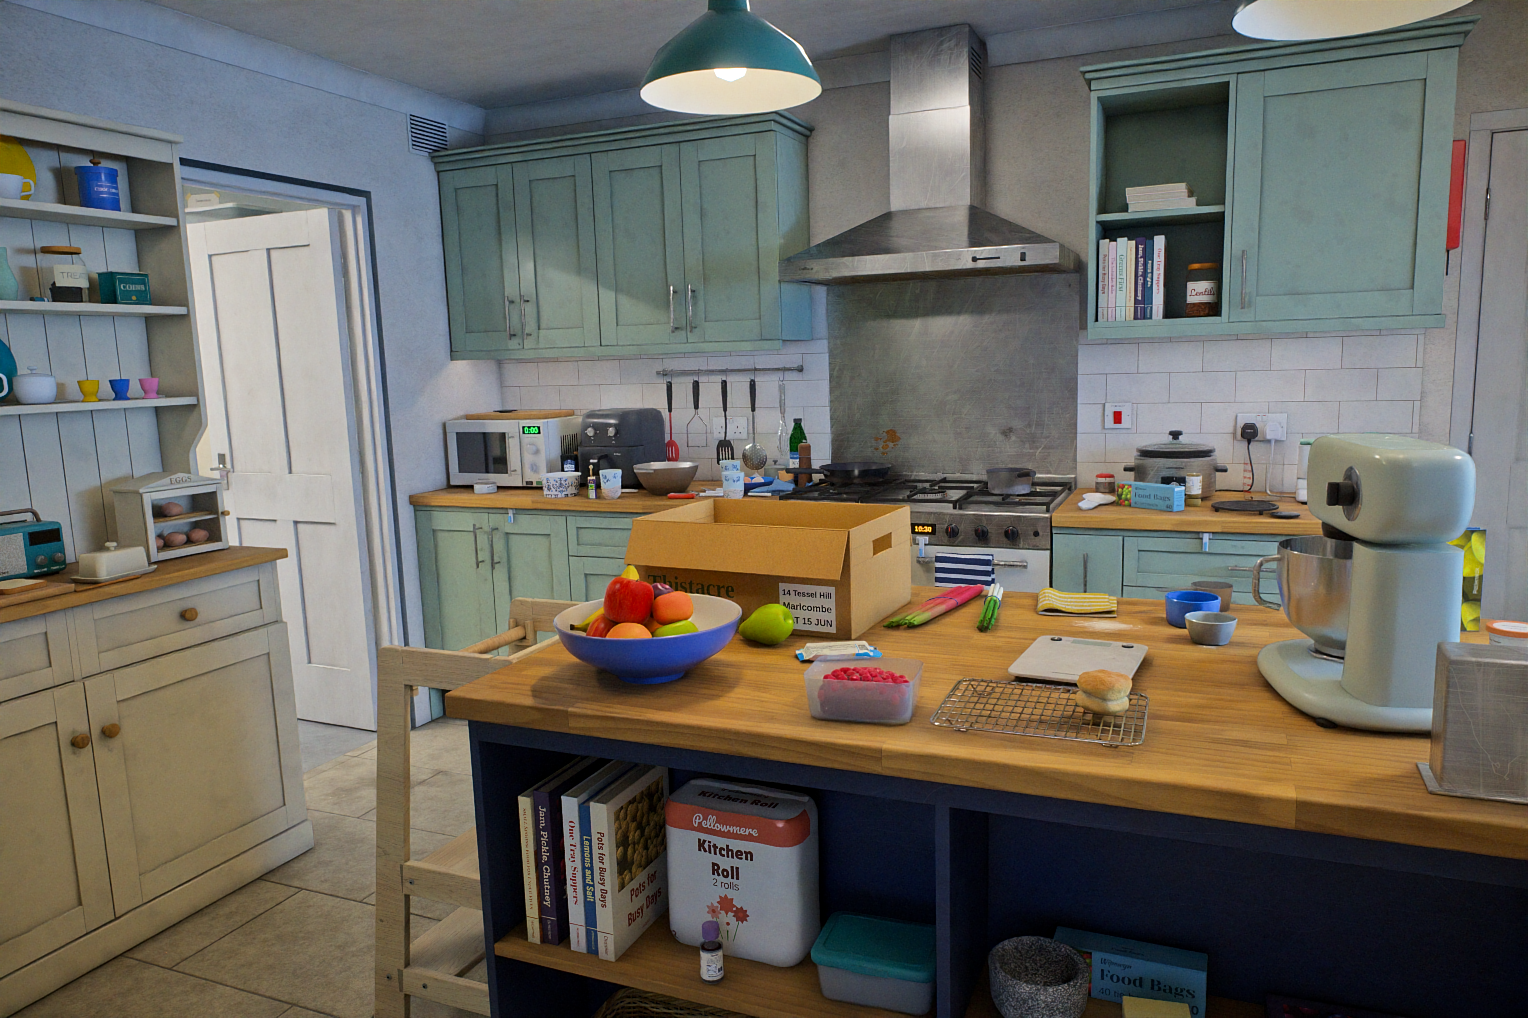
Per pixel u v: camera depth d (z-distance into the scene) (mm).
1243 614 1872
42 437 2744
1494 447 3157
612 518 3696
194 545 2883
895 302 3788
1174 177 3354
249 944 2579
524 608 2308
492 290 4094
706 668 1646
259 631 2896
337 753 3846
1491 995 1312
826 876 1658
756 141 3572
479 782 1592
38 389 2587
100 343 2879
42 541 2620
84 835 2461
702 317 3750
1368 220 2917
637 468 3737
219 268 4051
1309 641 1565
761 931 1547
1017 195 3570
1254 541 2891
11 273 2541
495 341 4115
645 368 4222
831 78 3748
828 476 3709
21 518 2702
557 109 4181
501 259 4056
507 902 1659
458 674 1888
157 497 2780
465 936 2197
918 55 3393
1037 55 3473
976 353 3701
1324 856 1136
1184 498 3219
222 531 2951
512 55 3519
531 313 4030
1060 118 3480
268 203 4881
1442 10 1406
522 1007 1705
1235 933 1423
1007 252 3144
